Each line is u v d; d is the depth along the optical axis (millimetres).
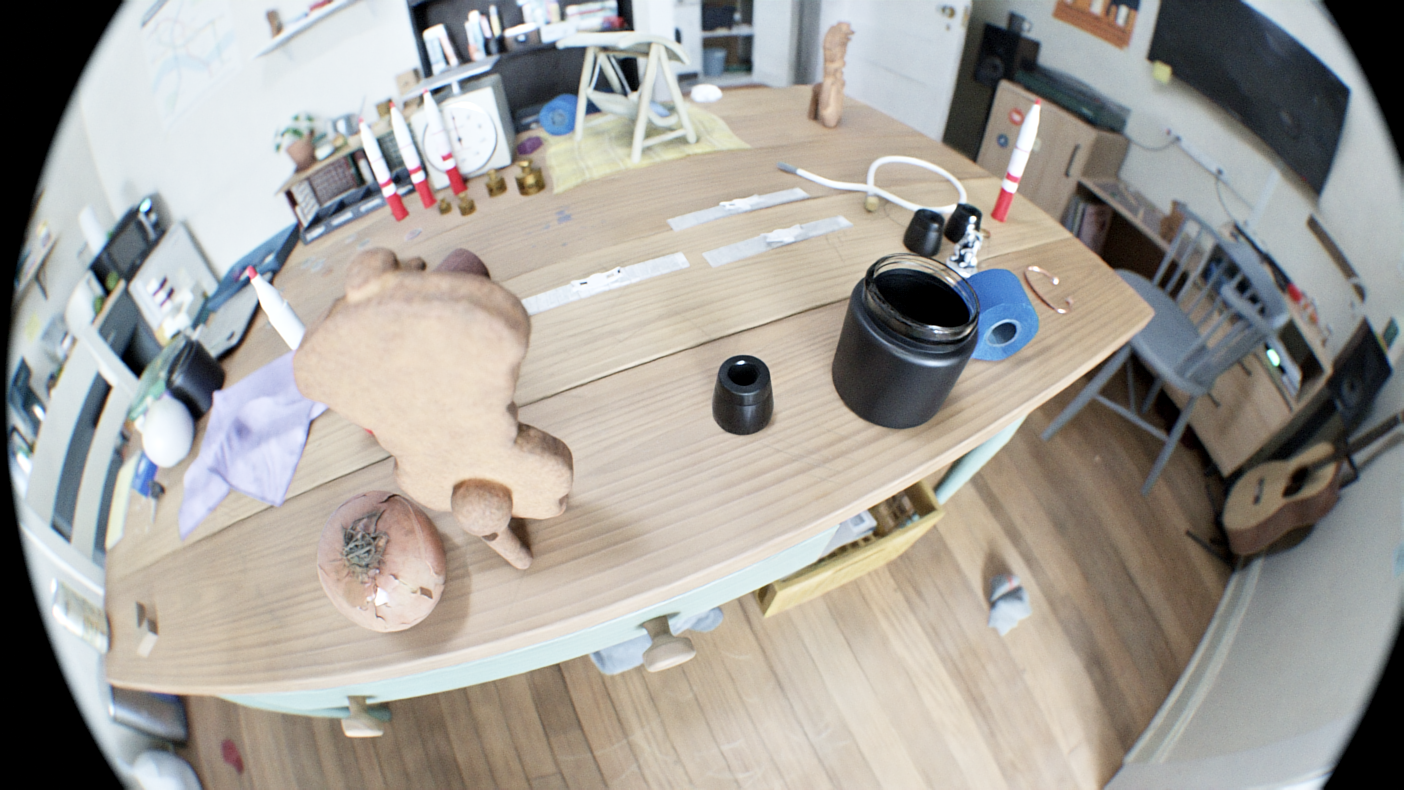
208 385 267
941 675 747
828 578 739
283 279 415
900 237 394
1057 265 384
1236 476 905
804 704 737
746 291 341
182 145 608
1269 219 606
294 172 1022
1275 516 491
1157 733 485
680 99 463
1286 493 477
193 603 148
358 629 178
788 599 784
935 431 262
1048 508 962
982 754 620
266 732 486
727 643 820
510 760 636
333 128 1067
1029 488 1005
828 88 520
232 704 485
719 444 259
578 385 289
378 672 167
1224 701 350
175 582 150
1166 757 387
